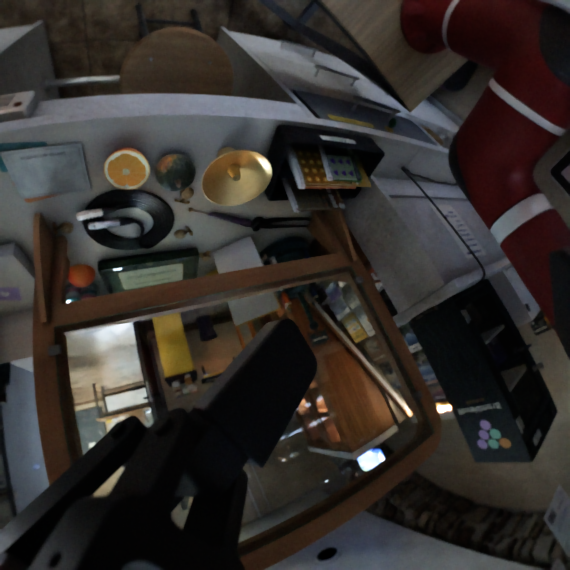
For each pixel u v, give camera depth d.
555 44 0.166
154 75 0.508
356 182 0.543
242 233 0.703
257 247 0.797
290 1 0.857
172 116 0.348
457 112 1.321
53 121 0.267
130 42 0.788
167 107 0.353
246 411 0.055
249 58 0.686
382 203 0.592
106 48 0.763
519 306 0.641
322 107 0.562
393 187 0.692
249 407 0.056
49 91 0.710
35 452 2.068
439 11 0.308
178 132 0.377
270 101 0.493
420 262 0.529
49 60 0.664
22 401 2.188
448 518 1.498
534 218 0.278
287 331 0.074
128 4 0.653
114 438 0.050
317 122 0.471
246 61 0.708
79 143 0.309
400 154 0.634
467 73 1.049
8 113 0.239
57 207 0.382
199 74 0.554
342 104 0.627
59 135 0.284
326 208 0.584
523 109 0.230
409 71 0.484
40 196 0.342
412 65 0.470
